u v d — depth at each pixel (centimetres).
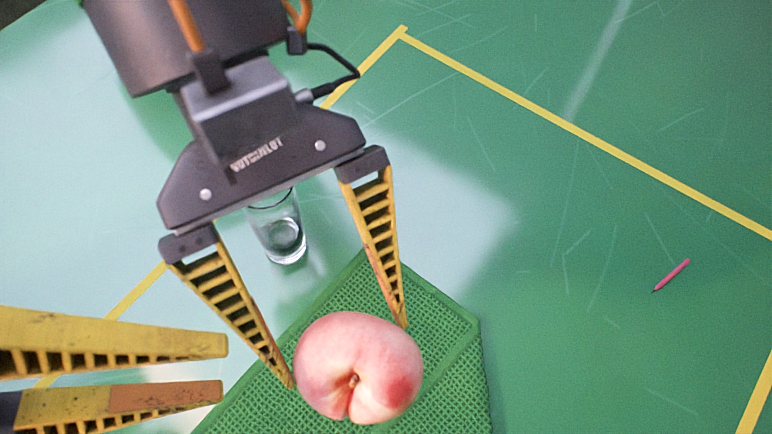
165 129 71.7
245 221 65.7
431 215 66.5
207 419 55.0
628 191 68.6
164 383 36.0
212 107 22.1
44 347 28.1
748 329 60.7
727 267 64.1
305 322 59.8
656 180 69.4
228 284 34.9
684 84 76.8
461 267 63.4
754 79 77.4
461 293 62.0
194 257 63.4
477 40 80.1
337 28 80.7
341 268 63.1
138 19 26.4
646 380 57.9
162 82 27.4
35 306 60.4
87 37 78.9
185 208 31.4
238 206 33.4
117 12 26.5
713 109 74.9
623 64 78.4
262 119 22.8
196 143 31.0
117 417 34.2
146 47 26.9
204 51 22.3
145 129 71.7
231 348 58.6
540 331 60.1
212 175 31.4
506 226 66.0
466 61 78.2
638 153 71.3
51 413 33.0
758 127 73.6
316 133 32.8
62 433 33.8
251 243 64.4
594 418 56.0
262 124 22.9
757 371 58.6
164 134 71.3
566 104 74.9
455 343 59.0
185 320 60.0
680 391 57.4
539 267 63.6
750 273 63.8
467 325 59.9
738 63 78.8
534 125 73.1
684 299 62.1
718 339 60.1
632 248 65.0
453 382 56.6
